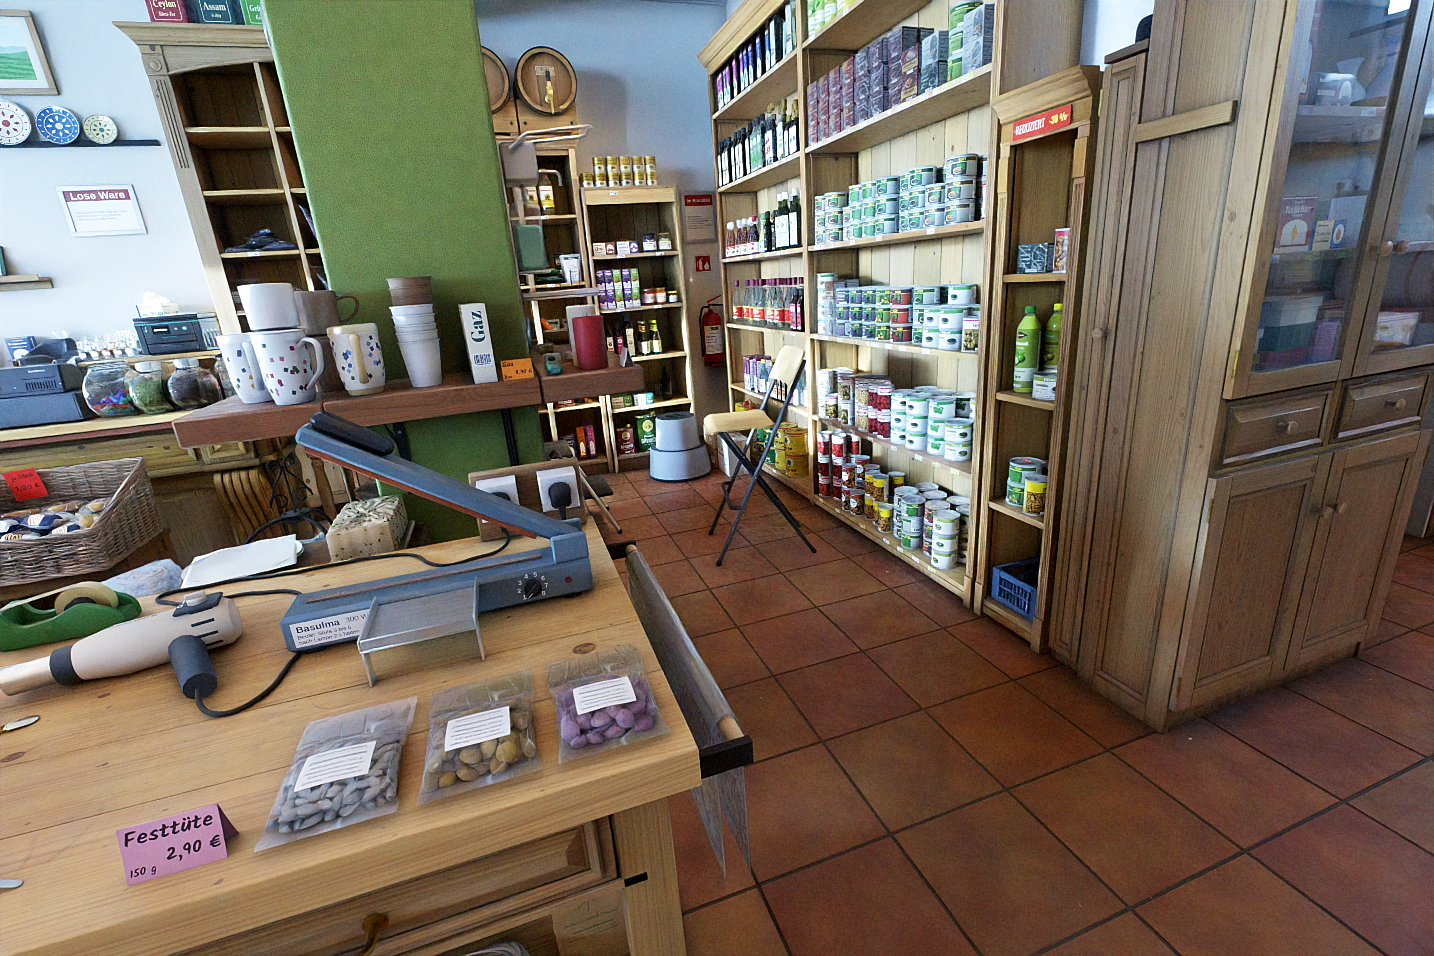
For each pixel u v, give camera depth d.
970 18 1.921
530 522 0.890
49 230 3.411
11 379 2.217
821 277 3.081
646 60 4.159
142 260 3.576
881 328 2.664
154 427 2.322
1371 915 1.194
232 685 0.768
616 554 1.233
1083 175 1.630
